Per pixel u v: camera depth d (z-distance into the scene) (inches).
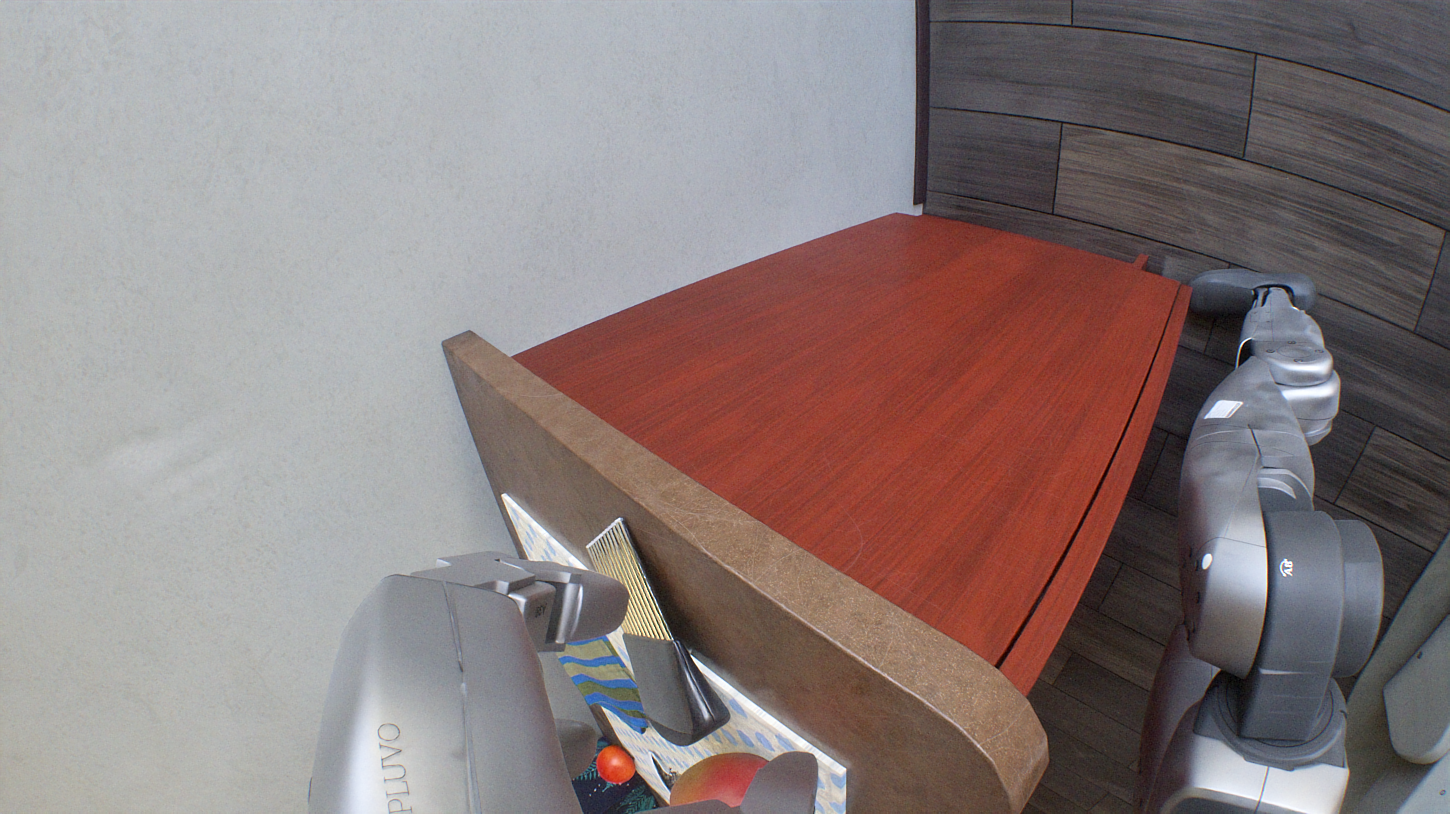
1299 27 15.21
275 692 17.02
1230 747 7.58
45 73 6.40
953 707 6.67
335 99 12.97
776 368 18.23
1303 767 6.15
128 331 10.71
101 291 9.77
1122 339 18.62
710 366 18.66
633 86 19.84
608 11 17.77
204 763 14.89
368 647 2.81
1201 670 14.03
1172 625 34.31
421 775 2.18
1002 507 11.98
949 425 14.86
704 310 22.80
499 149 17.34
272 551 15.93
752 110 24.36
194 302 12.03
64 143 7.61
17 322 7.92
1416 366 16.31
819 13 24.75
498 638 3.50
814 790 4.53
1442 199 12.49
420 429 18.95
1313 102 16.50
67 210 8.31
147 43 8.32
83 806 10.43
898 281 24.42
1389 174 14.59
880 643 7.67
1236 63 18.86
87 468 10.48
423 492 19.81
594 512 12.99
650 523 10.73
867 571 10.88
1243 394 13.42
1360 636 6.00
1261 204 21.15
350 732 2.25
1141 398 15.26
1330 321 20.08
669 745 18.70
